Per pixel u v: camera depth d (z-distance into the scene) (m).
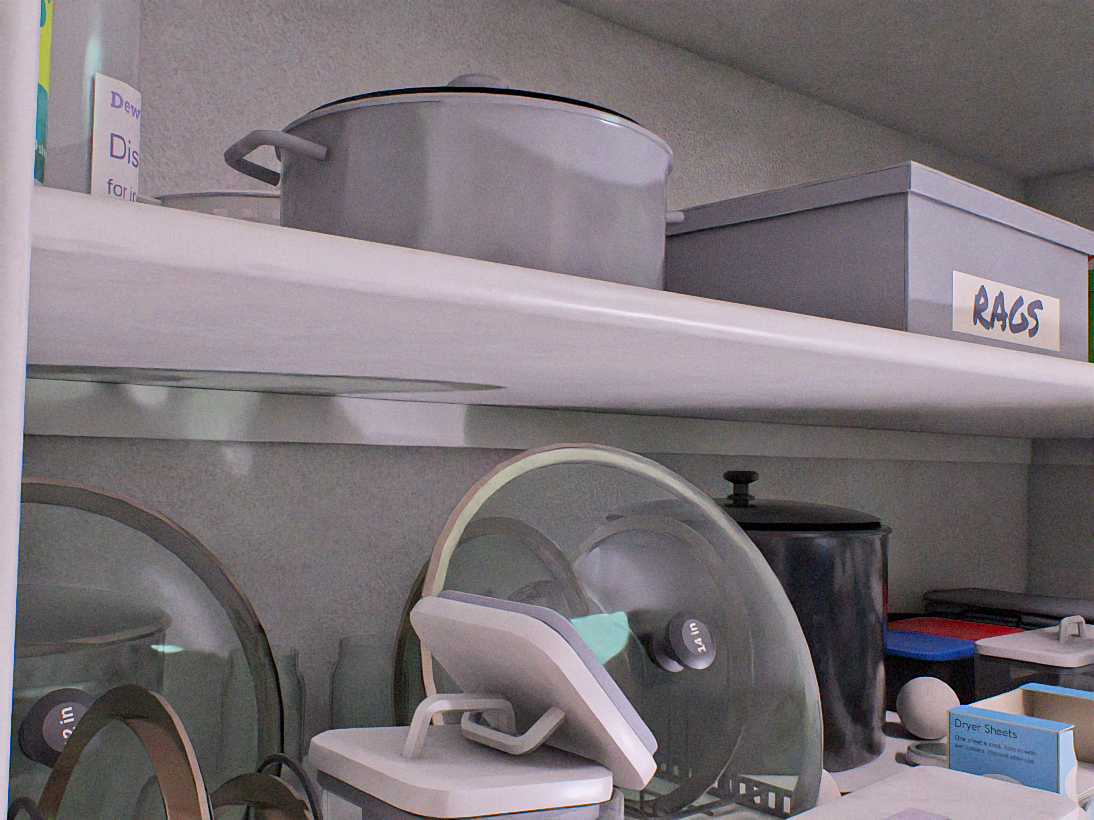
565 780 0.489
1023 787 0.805
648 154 0.645
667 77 1.487
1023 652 1.277
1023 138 1.884
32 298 0.450
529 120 0.589
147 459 1.014
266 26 1.102
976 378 0.752
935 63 1.544
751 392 0.942
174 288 0.416
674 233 0.874
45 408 0.940
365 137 0.596
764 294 0.810
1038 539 2.111
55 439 0.962
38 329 0.565
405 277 0.418
